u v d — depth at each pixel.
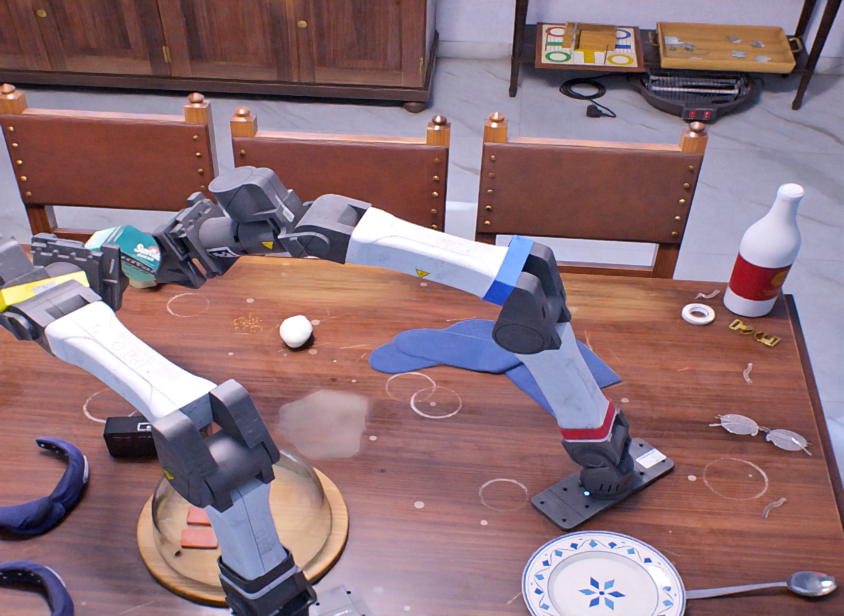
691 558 1.374
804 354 1.699
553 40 3.576
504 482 1.468
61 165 1.961
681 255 2.980
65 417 1.554
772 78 3.746
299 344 1.650
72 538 1.392
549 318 1.208
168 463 1.003
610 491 1.422
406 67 3.373
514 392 1.599
